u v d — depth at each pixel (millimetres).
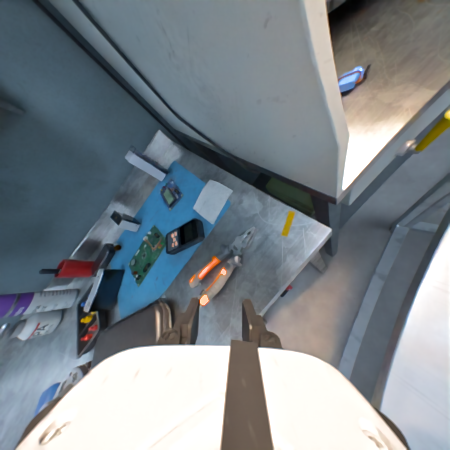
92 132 536
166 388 53
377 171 333
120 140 585
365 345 801
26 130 471
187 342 104
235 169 986
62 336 613
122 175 644
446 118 255
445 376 288
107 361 64
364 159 248
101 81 496
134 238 579
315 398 53
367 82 285
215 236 382
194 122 389
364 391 772
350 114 282
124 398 51
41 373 594
